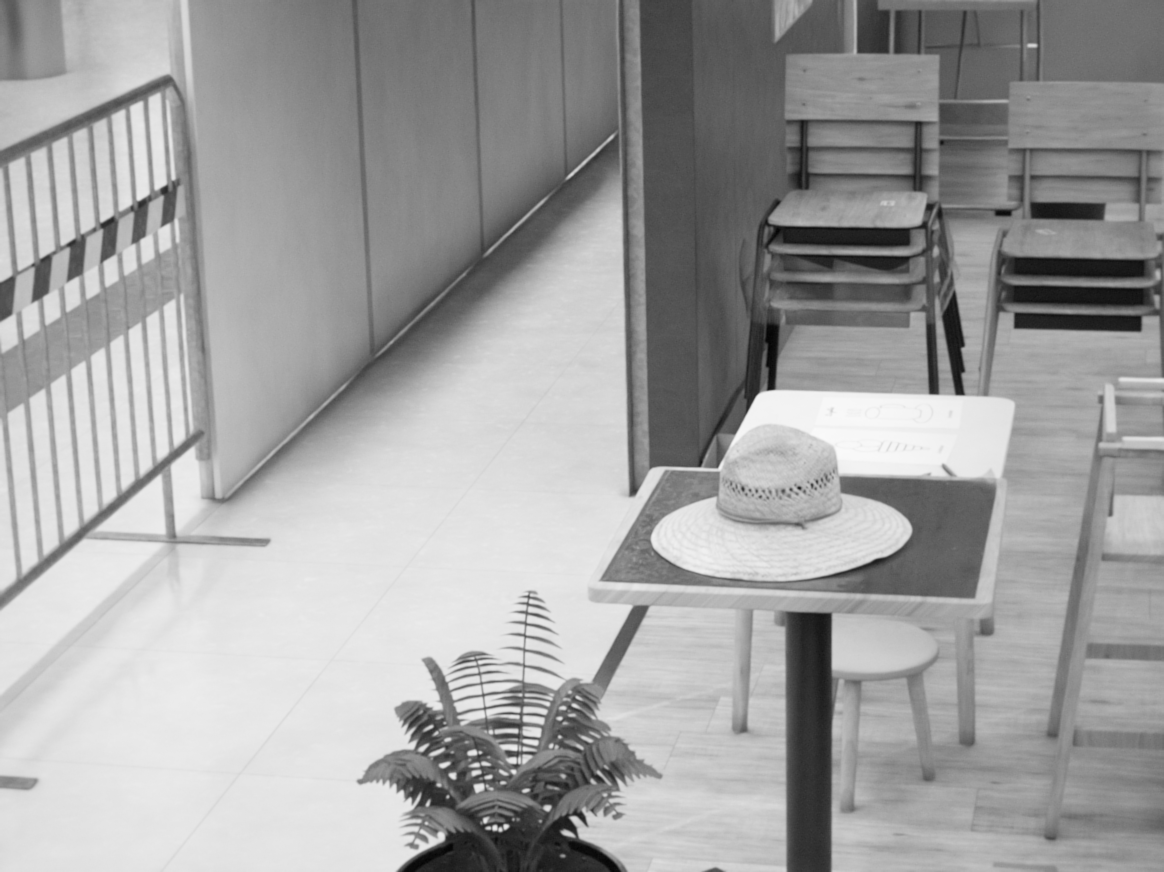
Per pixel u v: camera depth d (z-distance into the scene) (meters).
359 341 7.911
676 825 4.876
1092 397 7.477
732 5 6.964
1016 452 7.002
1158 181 6.909
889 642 4.942
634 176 6.545
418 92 8.449
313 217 7.434
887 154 7.014
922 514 4.235
